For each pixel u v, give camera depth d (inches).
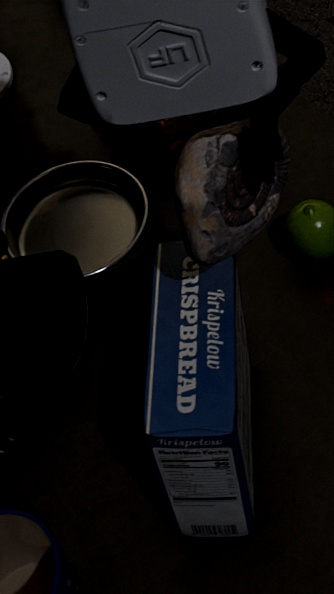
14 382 29.05
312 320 29.08
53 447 27.18
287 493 25.10
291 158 34.49
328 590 23.12
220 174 19.15
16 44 42.61
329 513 24.53
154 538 24.74
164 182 19.32
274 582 23.45
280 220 32.33
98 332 29.98
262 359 28.31
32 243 31.91
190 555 24.27
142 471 26.21
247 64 16.47
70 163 33.25
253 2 15.71
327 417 26.57
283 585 23.37
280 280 30.41
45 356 25.77
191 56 16.39
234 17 15.80
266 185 20.49
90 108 18.42
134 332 29.76
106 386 28.44
